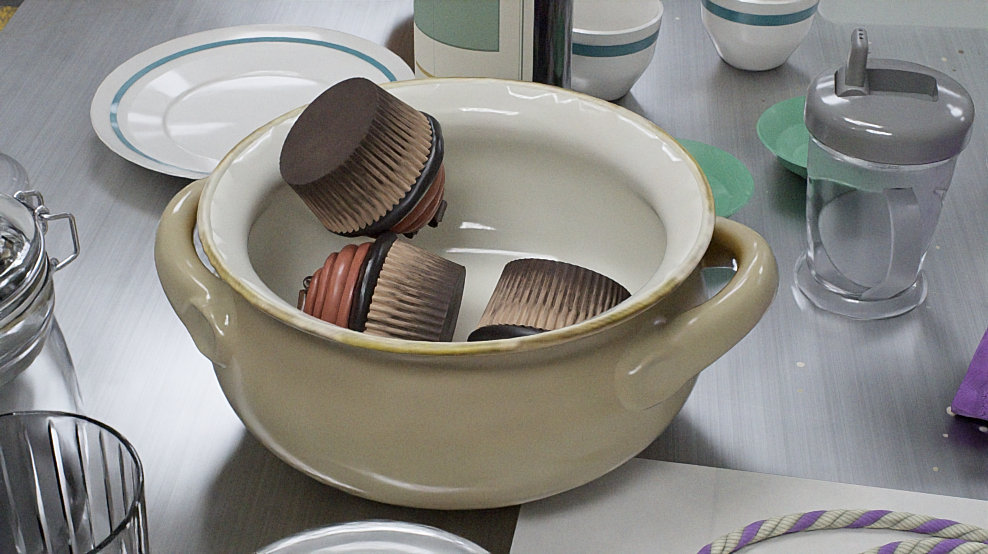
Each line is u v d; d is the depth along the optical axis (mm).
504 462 554
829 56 933
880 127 653
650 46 861
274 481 621
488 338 597
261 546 591
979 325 710
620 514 605
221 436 643
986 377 651
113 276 739
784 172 821
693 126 862
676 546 591
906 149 653
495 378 548
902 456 635
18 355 515
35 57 927
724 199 780
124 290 729
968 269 747
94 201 794
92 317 711
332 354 556
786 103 841
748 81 906
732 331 577
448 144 697
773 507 609
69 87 896
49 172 817
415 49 739
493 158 707
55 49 936
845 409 660
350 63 899
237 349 584
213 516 604
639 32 845
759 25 881
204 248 578
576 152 675
